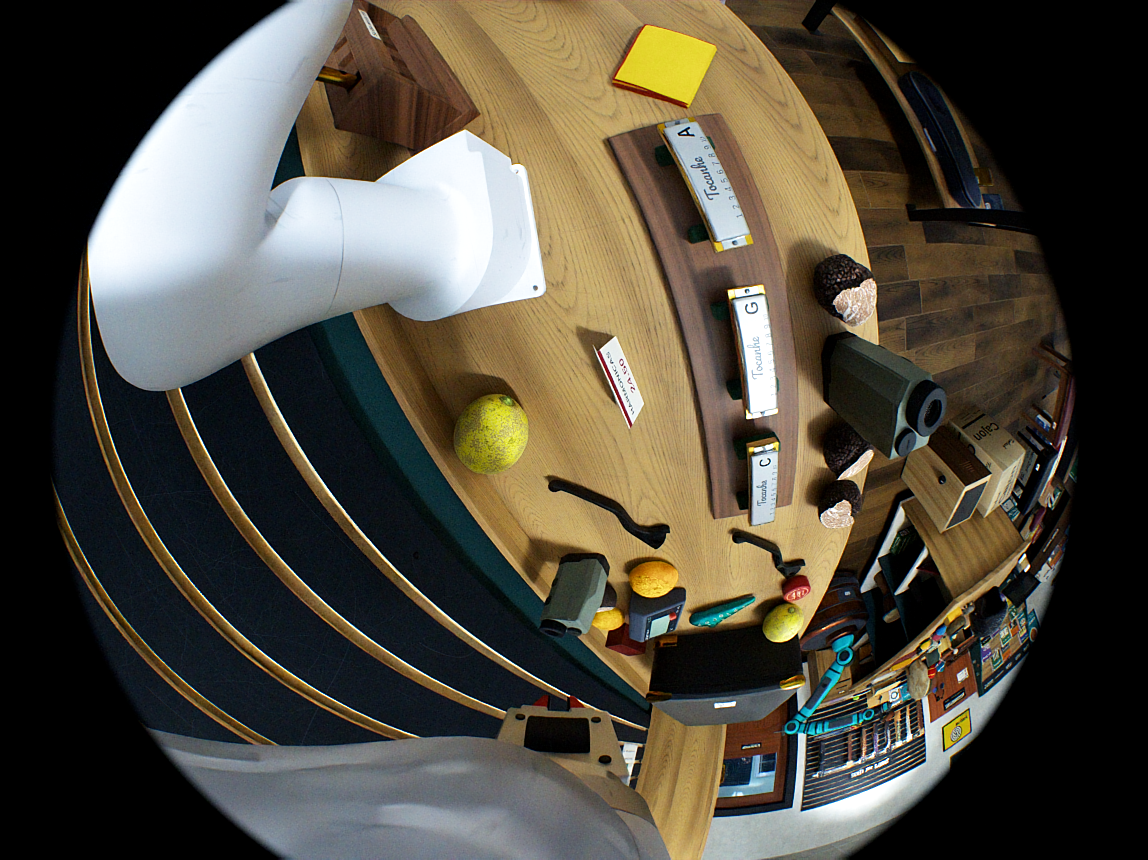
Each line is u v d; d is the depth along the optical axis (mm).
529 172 182
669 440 282
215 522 97
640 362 250
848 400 161
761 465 211
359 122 91
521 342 271
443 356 302
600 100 130
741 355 177
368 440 265
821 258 150
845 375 157
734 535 310
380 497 247
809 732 662
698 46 64
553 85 126
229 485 116
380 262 108
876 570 1107
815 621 1158
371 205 87
